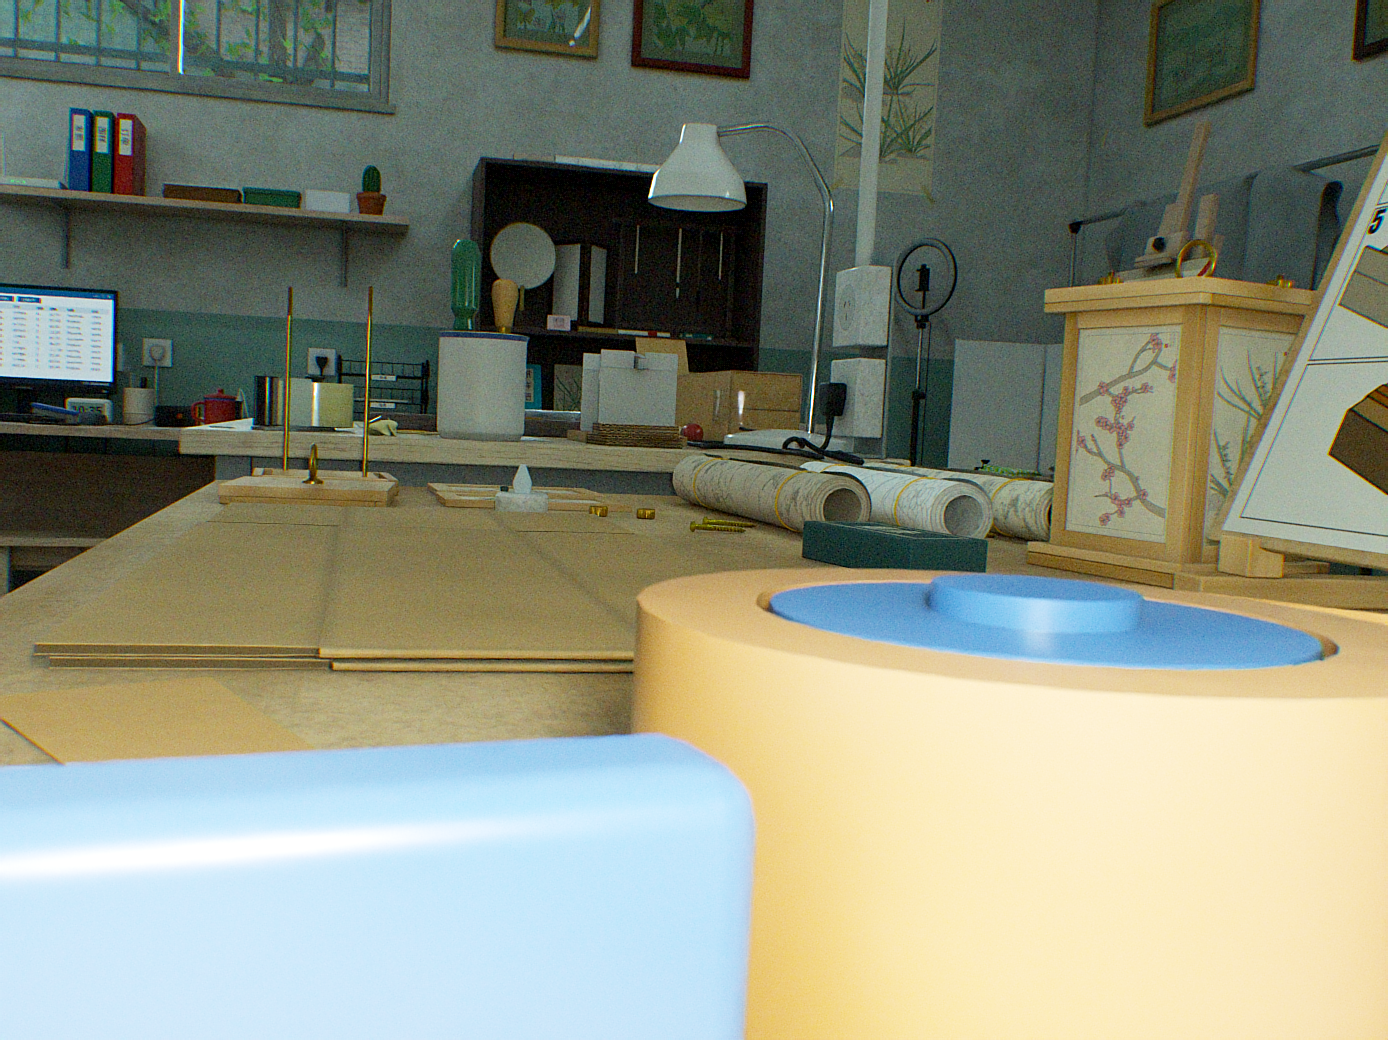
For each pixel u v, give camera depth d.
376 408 4.327
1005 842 0.134
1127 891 0.132
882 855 0.139
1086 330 0.798
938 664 0.142
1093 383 0.793
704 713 0.155
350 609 0.464
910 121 4.663
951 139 4.704
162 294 4.149
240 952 0.108
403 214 4.295
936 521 0.898
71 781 0.112
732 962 0.127
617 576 0.597
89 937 0.104
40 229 4.052
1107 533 0.782
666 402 1.564
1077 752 0.131
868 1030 0.140
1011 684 0.133
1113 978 0.133
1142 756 0.131
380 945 0.113
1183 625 0.182
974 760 0.134
